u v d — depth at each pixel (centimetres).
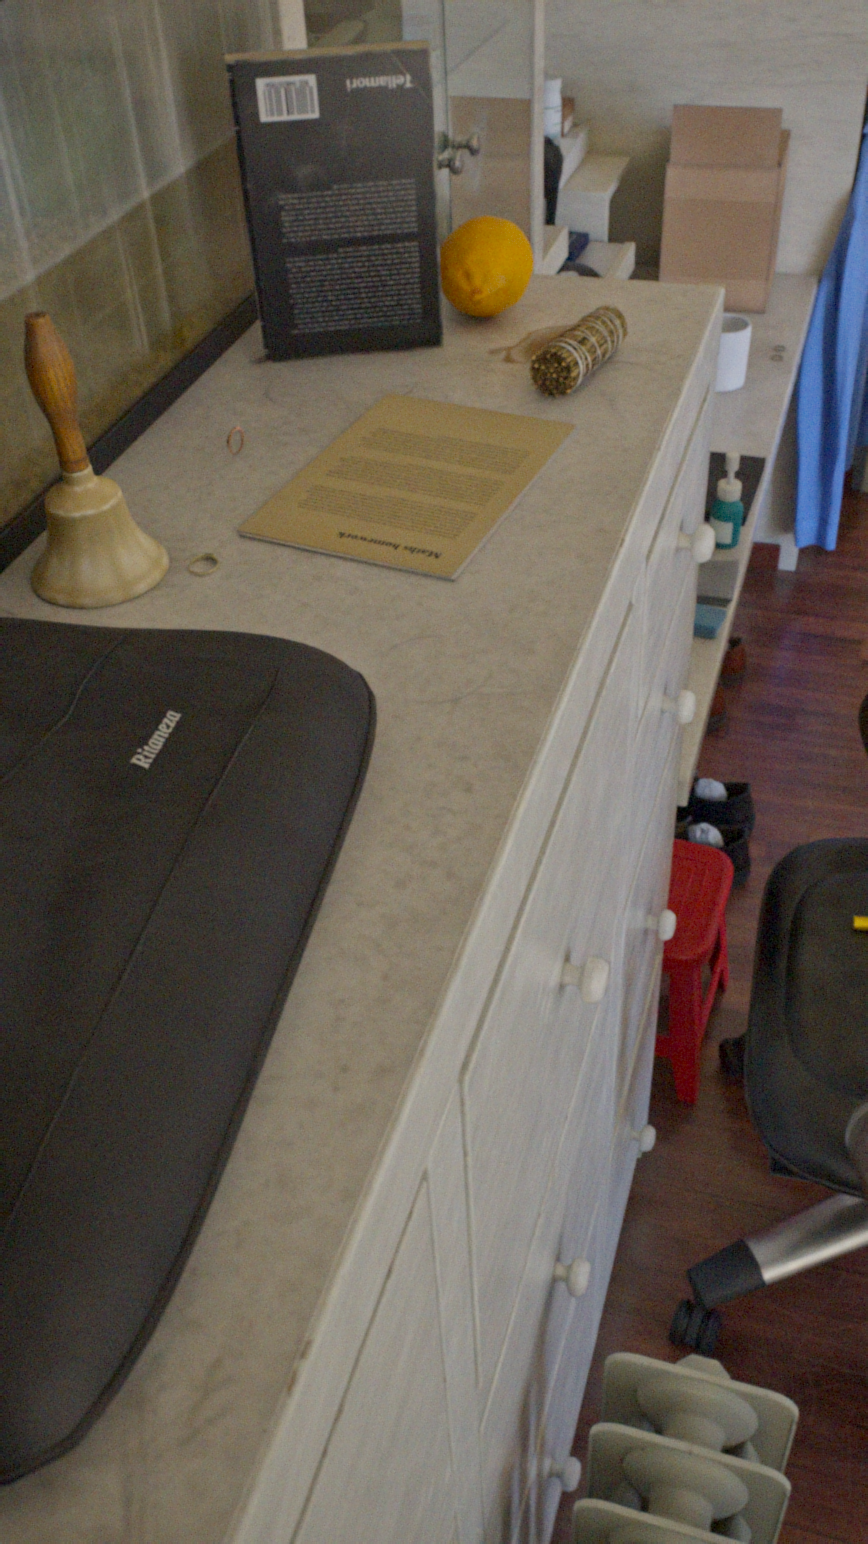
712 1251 176.1
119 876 54.1
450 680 72.7
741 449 206.0
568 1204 109.9
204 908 54.1
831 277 254.0
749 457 200.5
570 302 111.9
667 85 244.9
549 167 208.1
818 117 241.0
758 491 196.0
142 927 52.6
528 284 115.3
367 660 74.4
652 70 244.1
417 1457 65.4
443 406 97.4
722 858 191.1
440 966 57.3
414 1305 59.1
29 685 64.6
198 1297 46.3
